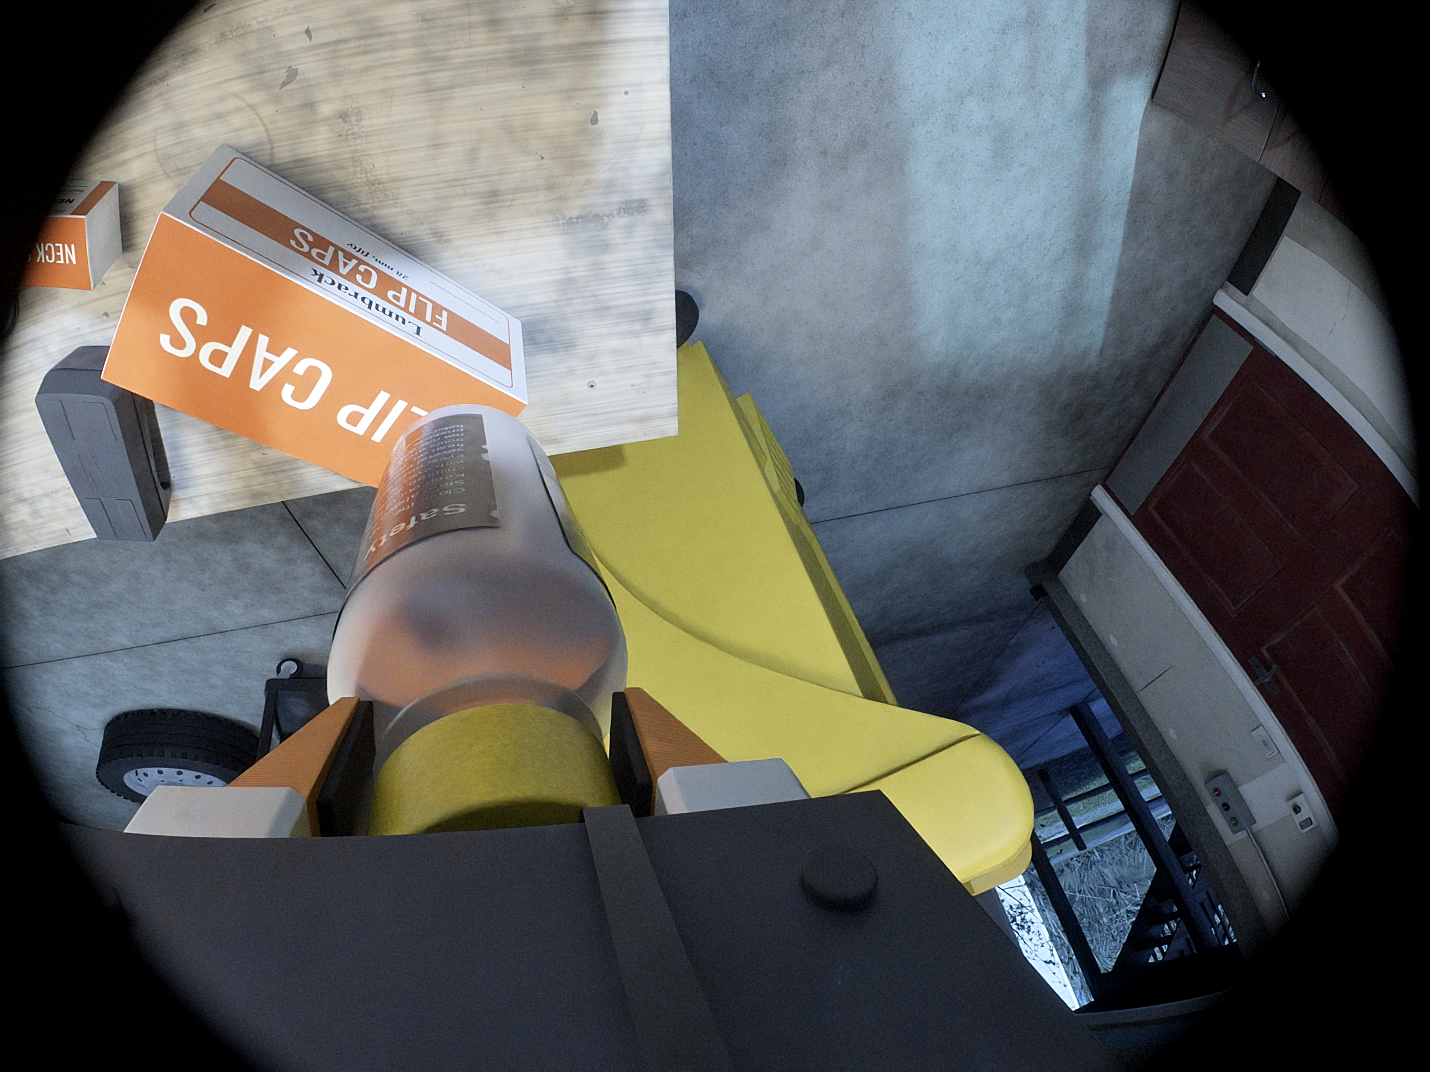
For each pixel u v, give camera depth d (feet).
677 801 0.221
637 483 3.939
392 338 1.134
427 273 1.339
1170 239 5.505
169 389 1.078
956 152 4.447
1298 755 5.953
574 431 1.836
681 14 3.407
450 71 1.089
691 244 4.563
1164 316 6.304
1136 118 4.473
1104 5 3.735
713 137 4.012
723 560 3.341
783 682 2.782
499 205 1.307
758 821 0.177
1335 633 5.481
